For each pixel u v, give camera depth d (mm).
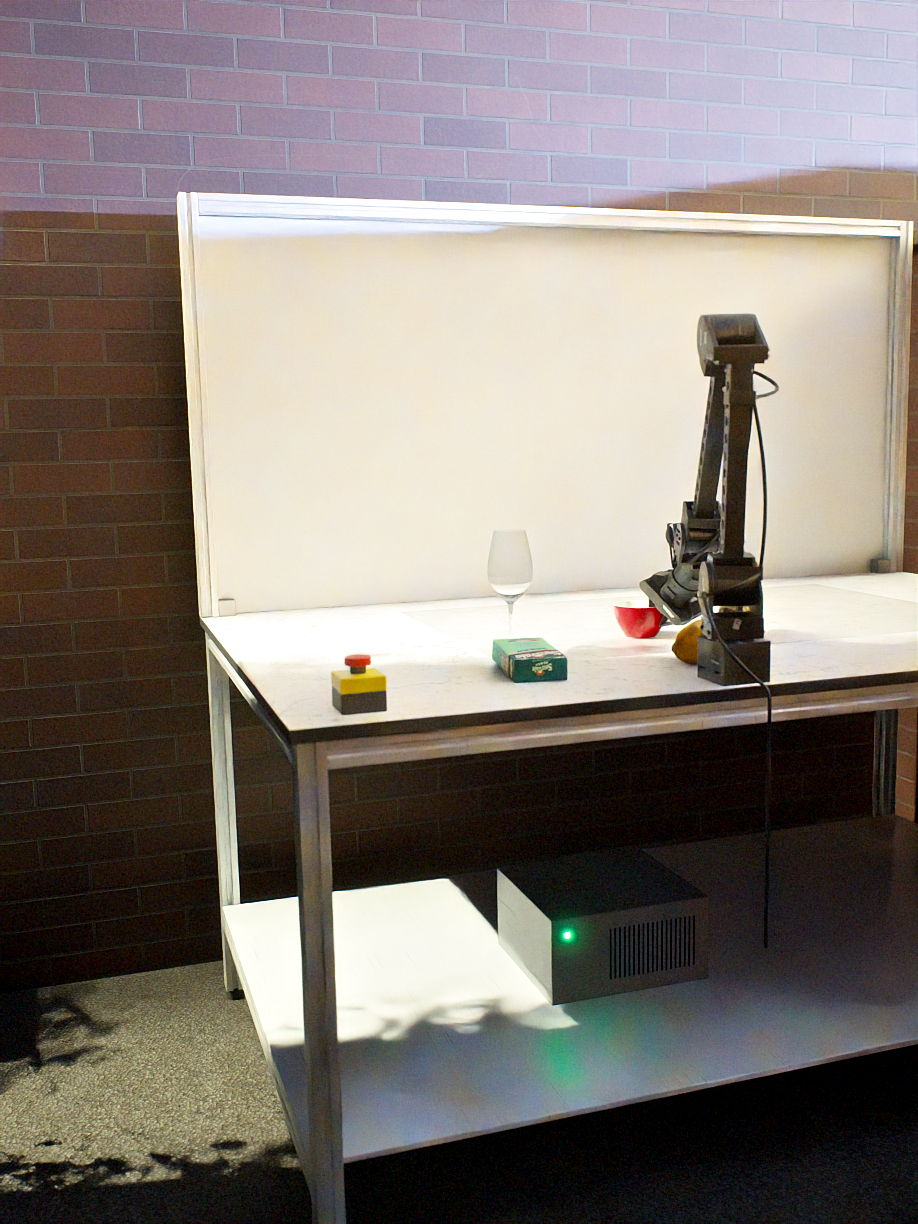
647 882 2452
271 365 2746
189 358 2650
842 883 2880
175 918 3035
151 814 2981
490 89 3003
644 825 3422
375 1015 2274
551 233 2909
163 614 2925
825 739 3576
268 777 3061
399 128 2946
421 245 2815
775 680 1912
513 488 2966
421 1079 2042
